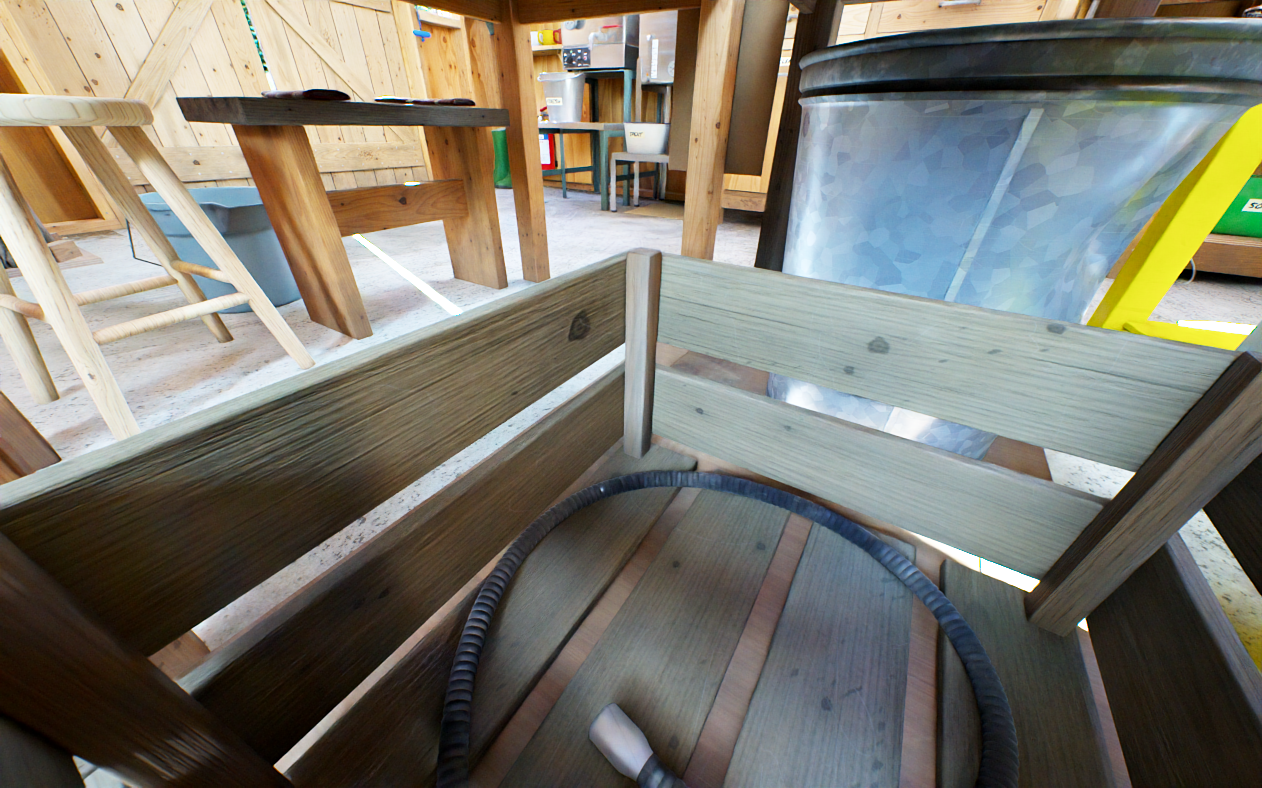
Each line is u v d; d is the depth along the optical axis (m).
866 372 0.281
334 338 0.987
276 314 0.806
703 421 0.371
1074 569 0.252
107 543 0.126
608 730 0.210
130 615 0.135
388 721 0.227
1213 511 0.203
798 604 0.288
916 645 0.278
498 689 0.241
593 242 1.820
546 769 0.212
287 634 0.181
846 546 0.329
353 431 0.179
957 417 0.265
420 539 0.229
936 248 0.300
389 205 1.020
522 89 1.088
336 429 0.173
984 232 0.283
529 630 0.269
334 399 0.168
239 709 0.174
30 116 0.520
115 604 0.131
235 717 0.173
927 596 0.283
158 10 1.817
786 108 0.839
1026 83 0.238
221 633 0.424
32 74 1.564
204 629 0.427
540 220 1.276
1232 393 0.188
